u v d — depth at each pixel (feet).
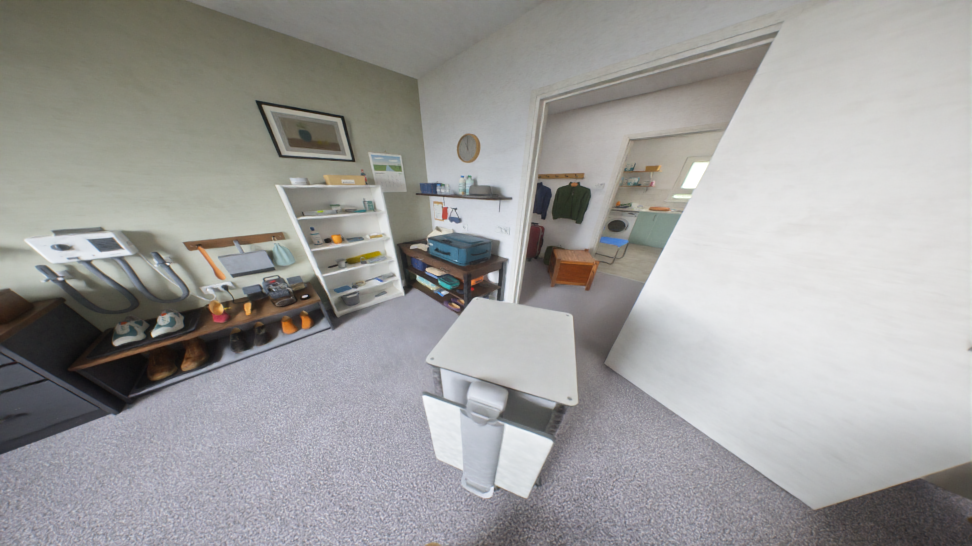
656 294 3.753
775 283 2.609
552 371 2.065
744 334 2.947
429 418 2.152
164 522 2.682
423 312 7.093
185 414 3.932
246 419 3.855
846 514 2.781
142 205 4.124
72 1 3.089
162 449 3.415
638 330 4.181
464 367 2.104
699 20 2.625
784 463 2.928
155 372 4.346
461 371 2.059
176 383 4.521
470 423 1.782
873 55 1.849
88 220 3.826
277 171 5.146
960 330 1.828
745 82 5.779
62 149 3.444
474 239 5.918
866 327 2.184
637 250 13.960
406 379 4.662
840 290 2.255
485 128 5.286
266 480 3.066
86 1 3.146
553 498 2.907
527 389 1.882
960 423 1.920
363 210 6.178
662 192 14.693
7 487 2.981
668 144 13.681
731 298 2.967
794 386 2.684
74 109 3.384
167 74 3.770
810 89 2.123
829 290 2.310
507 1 3.601
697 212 3.043
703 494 2.953
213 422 3.804
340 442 3.521
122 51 3.448
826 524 2.698
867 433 2.330
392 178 6.900
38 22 3.005
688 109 6.635
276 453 3.373
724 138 2.666
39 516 2.724
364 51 4.988
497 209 5.958
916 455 2.128
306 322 6.064
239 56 4.175
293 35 4.461
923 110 1.745
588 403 4.173
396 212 7.471
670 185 14.306
